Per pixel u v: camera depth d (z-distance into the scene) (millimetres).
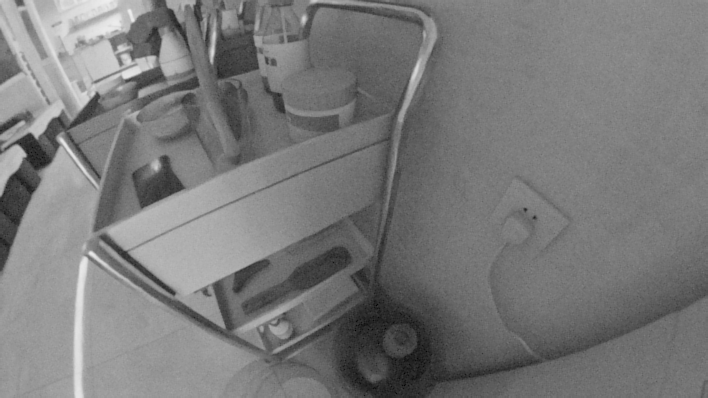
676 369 65
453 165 359
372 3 261
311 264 525
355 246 572
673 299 126
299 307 724
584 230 210
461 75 279
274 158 226
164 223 194
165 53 364
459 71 278
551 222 238
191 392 629
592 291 214
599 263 200
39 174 1457
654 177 131
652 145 126
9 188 974
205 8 1056
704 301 74
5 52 1744
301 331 672
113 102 353
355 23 404
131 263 194
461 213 384
